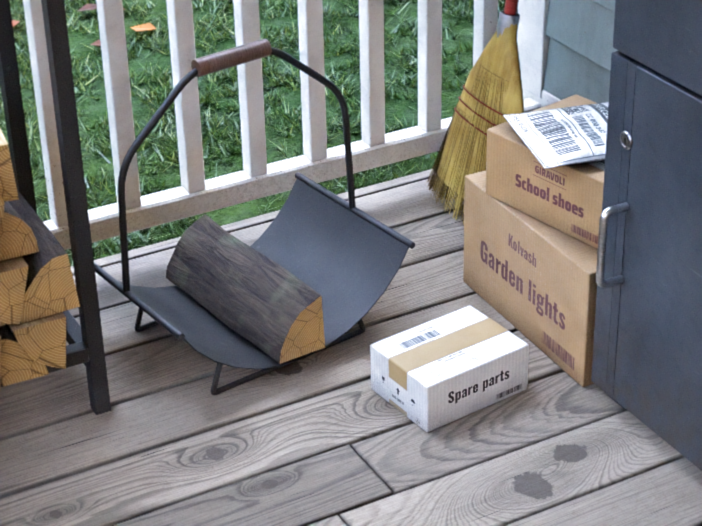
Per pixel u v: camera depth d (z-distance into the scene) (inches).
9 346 93.44
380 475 94.82
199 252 108.65
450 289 112.73
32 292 92.85
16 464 96.30
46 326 93.79
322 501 92.68
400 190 125.75
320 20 113.84
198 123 112.65
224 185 115.86
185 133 112.49
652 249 90.68
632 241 92.22
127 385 103.28
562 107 107.29
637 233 91.57
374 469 95.34
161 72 147.52
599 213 99.04
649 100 87.35
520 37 126.86
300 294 102.15
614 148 91.42
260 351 103.82
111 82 108.05
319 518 91.44
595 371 99.34
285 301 102.17
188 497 93.41
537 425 98.72
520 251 104.92
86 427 99.42
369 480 94.27
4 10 97.51
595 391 101.70
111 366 105.20
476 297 111.73
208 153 133.58
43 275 92.71
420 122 123.13
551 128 101.80
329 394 101.95
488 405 100.37
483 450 96.66
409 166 130.70
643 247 91.40
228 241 108.13
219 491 93.65
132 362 105.56
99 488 94.12
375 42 116.90
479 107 116.80
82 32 157.33
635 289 93.19
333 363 105.00
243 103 114.41
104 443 97.95
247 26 111.20
